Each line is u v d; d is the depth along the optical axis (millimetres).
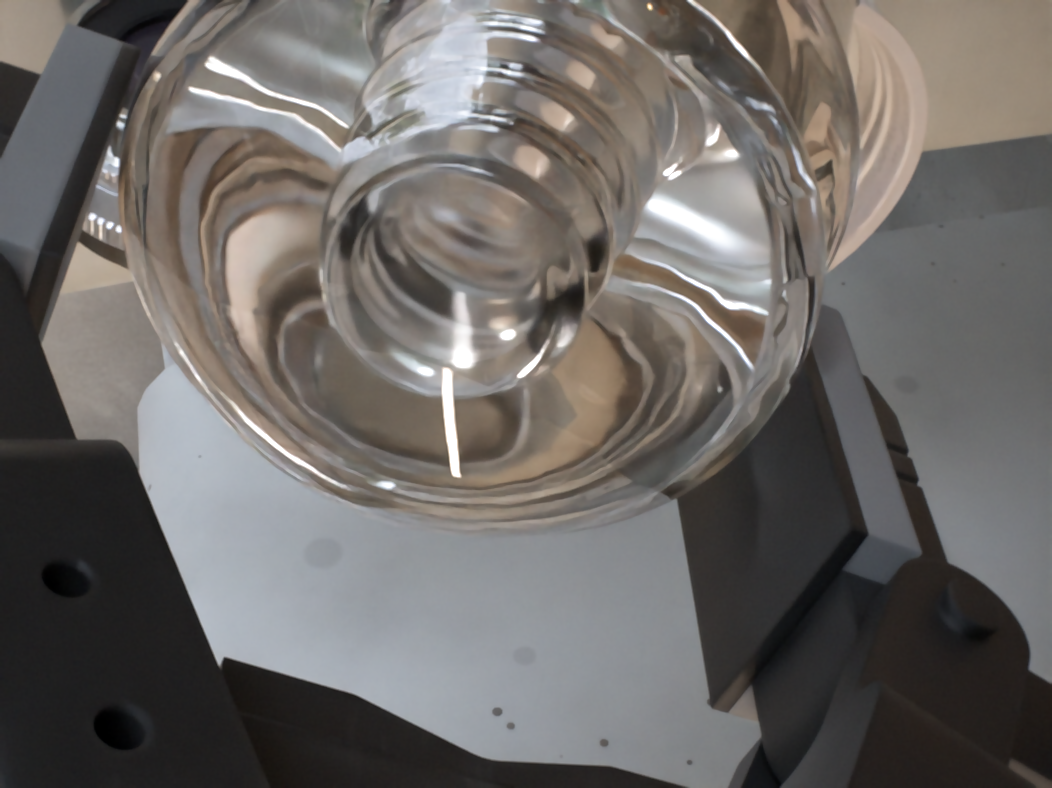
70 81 121
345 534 542
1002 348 589
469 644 510
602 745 483
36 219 106
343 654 509
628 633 510
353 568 532
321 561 535
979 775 92
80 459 82
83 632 73
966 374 580
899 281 615
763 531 133
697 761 477
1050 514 534
